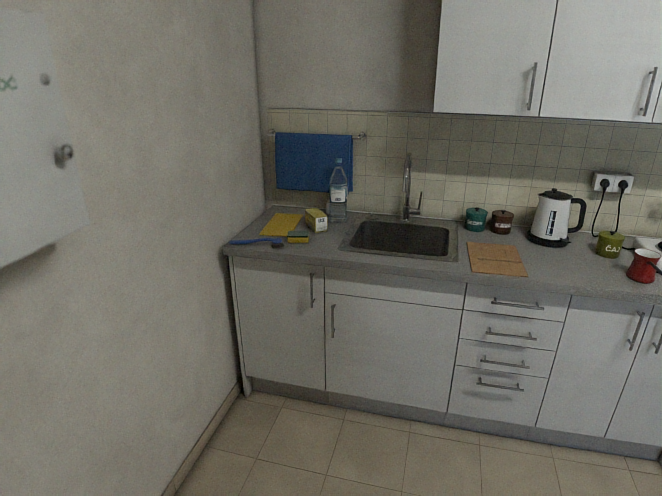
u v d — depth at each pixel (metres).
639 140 1.808
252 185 2.226
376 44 1.939
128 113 1.293
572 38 1.471
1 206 0.782
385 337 1.893
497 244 1.880
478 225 2.012
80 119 1.119
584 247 1.858
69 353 1.163
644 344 1.602
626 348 1.627
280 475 1.841
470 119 1.957
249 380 2.273
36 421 1.072
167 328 1.614
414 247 2.151
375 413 2.171
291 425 2.100
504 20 1.504
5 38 0.748
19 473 1.030
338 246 1.866
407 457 1.924
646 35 1.408
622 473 1.814
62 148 0.871
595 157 1.882
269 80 2.130
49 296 1.082
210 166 1.799
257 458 1.921
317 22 1.964
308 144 2.116
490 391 1.867
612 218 1.965
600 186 1.878
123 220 1.324
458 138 2.004
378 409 2.158
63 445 1.165
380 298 1.820
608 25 1.427
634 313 1.565
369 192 2.223
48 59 0.842
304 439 2.021
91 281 1.219
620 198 1.858
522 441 1.994
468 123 1.966
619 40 1.435
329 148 2.098
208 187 1.802
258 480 1.817
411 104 2.005
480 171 2.038
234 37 1.872
